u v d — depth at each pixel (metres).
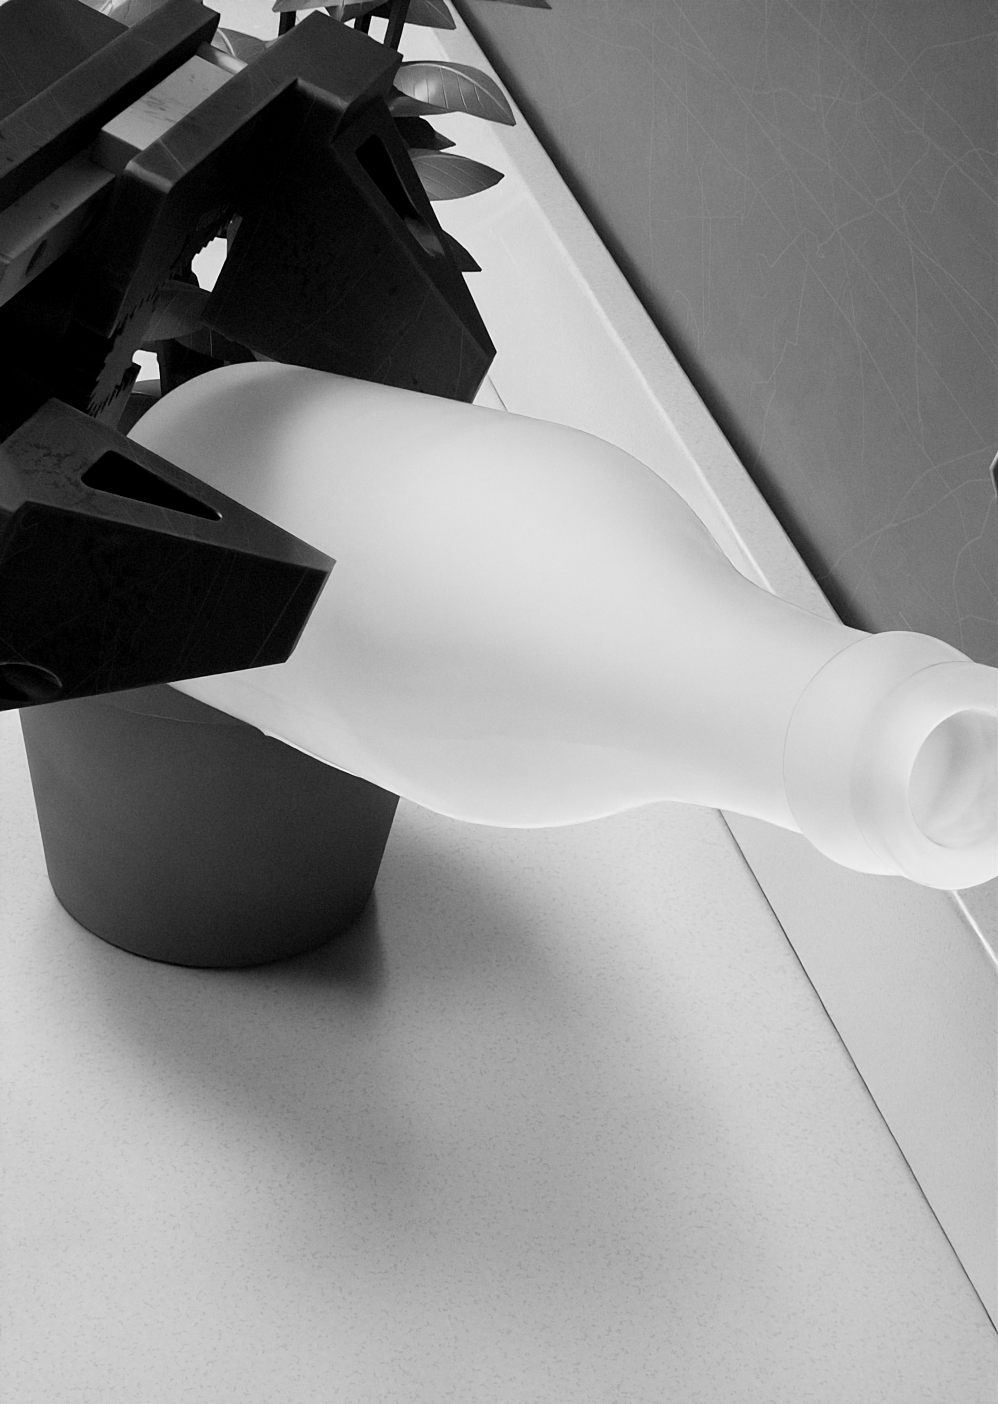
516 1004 0.755
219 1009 0.744
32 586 0.447
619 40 0.905
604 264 0.911
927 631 0.729
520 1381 0.658
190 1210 0.690
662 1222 0.699
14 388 0.506
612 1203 0.703
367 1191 0.699
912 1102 0.714
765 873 0.793
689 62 0.852
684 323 0.870
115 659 0.458
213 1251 0.681
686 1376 0.663
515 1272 0.683
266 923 0.749
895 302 0.733
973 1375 0.669
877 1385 0.665
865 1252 0.697
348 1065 0.732
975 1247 0.686
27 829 0.794
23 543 0.442
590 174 0.939
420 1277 0.679
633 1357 0.666
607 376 0.884
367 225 0.526
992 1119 0.673
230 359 0.670
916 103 0.713
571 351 0.913
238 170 0.513
